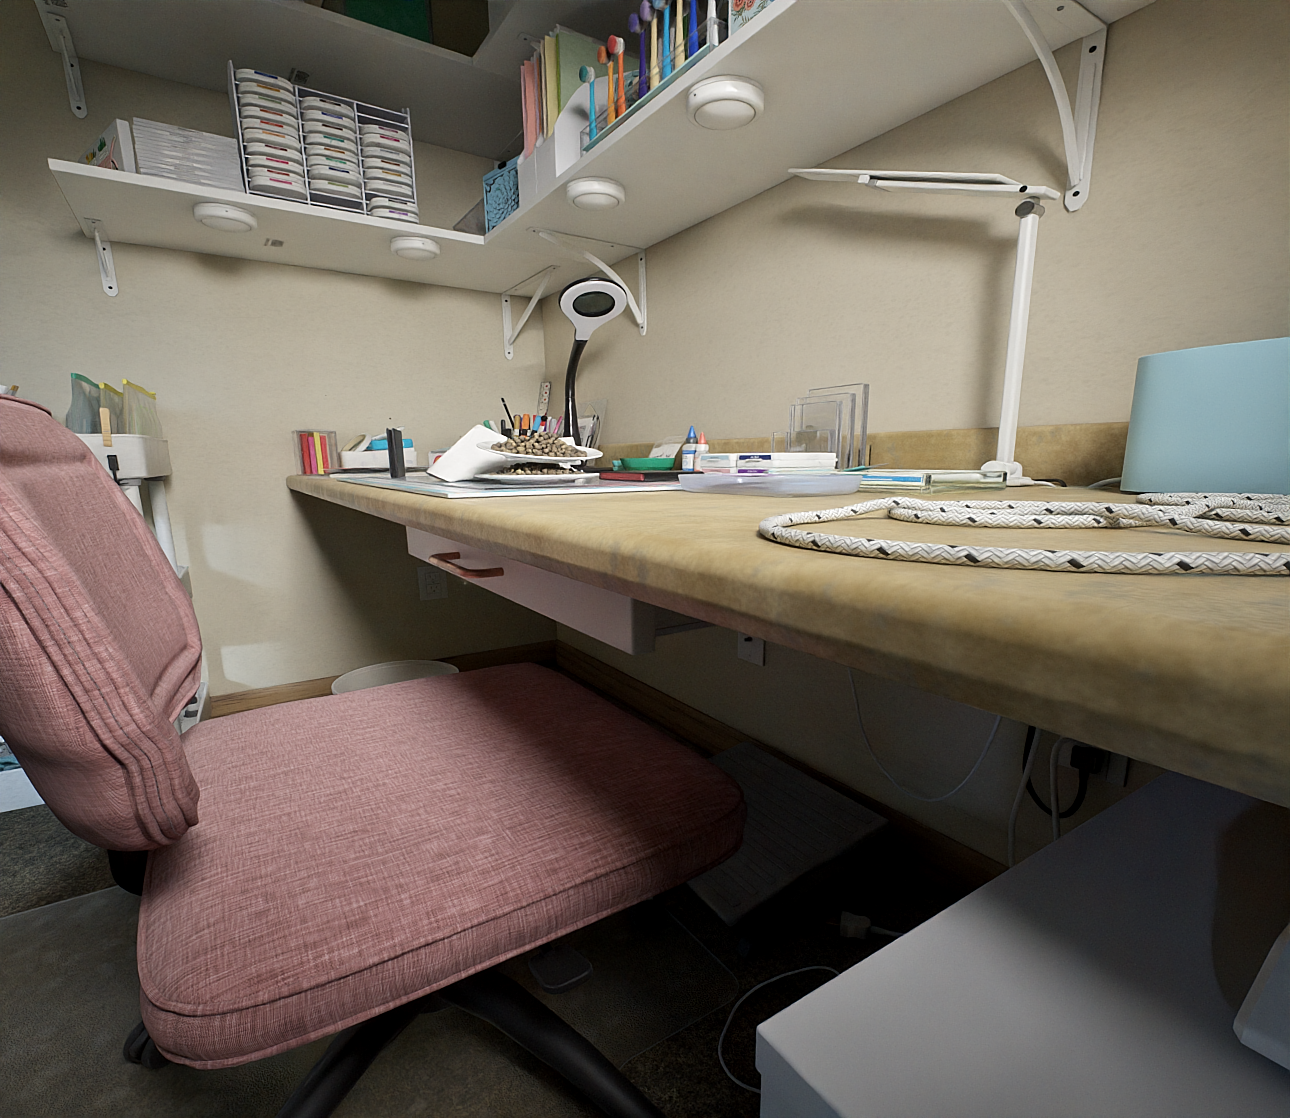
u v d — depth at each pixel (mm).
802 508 422
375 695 764
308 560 1549
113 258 1272
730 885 856
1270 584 165
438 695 763
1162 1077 134
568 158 1056
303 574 1548
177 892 423
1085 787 742
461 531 470
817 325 996
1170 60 614
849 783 1062
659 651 1487
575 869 456
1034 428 737
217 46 1169
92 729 301
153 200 1071
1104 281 680
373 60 1213
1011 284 757
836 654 195
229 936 381
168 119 1280
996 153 752
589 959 795
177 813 341
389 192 1232
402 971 388
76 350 1266
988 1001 153
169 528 1328
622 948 813
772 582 211
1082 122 672
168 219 1155
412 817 503
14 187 1184
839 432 988
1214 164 598
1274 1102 129
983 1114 127
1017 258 680
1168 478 517
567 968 462
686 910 880
